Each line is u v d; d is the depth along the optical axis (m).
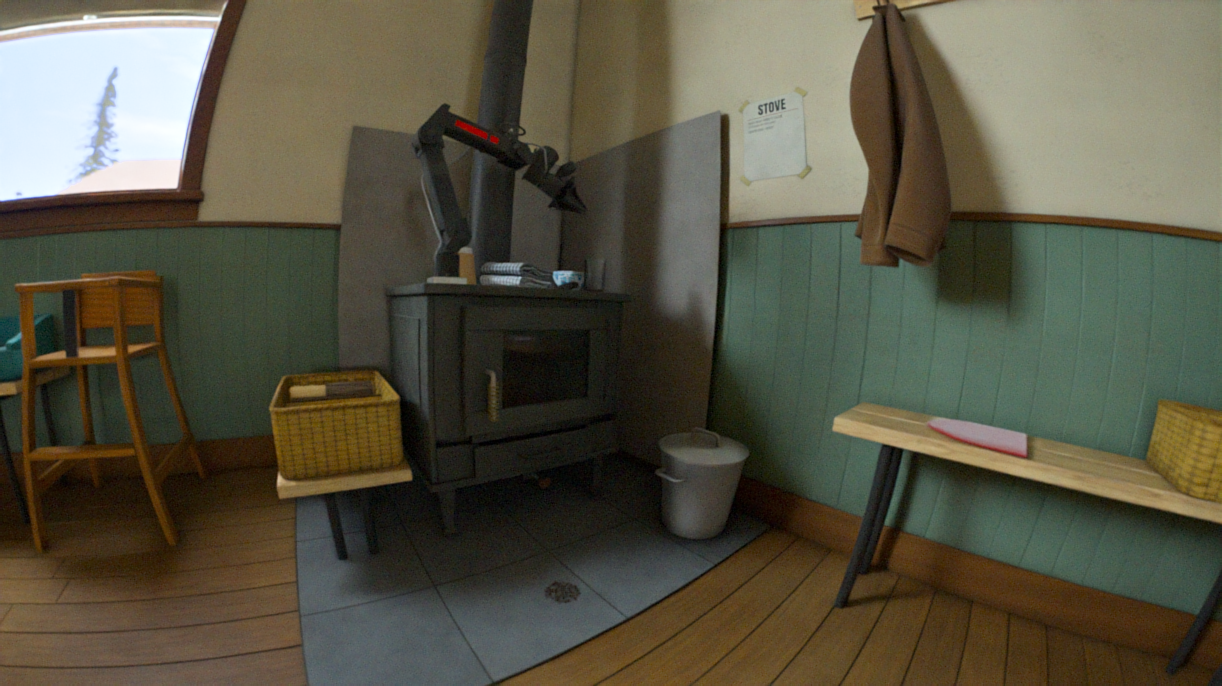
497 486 1.336
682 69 1.285
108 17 0.503
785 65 0.968
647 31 1.396
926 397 0.779
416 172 1.440
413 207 1.462
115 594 0.427
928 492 0.765
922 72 0.663
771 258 1.108
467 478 0.981
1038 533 0.527
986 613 0.569
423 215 1.494
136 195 0.777
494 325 0.950
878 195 0.645
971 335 0.684
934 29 0.599
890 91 0.628
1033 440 0.523
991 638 0.493
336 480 0.782
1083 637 0.364
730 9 1.072
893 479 0.786
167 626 0.432
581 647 0.657
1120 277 0.383
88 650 0.271
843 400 0.958
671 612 0.761
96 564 0.466
